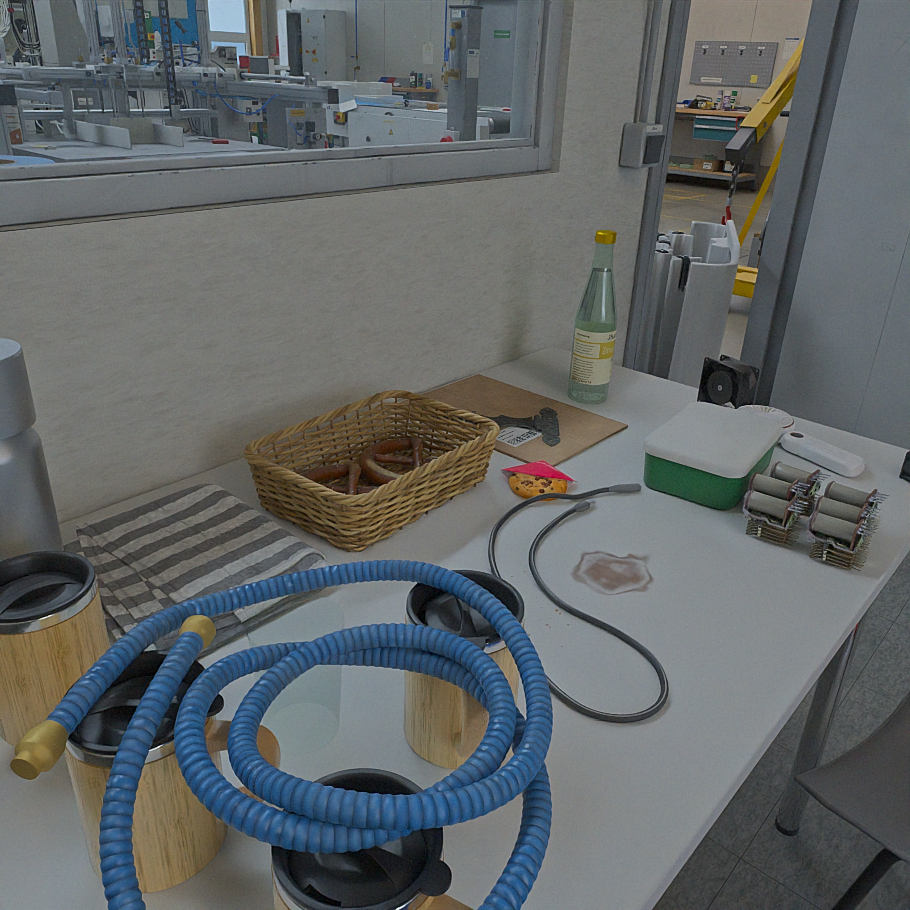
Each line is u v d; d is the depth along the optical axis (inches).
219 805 16.18
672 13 59.36
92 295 33.78
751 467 38.76
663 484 40.24
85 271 33.24
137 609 29.66
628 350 70.58
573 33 52.00
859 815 35.41
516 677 23.89
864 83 85.26
